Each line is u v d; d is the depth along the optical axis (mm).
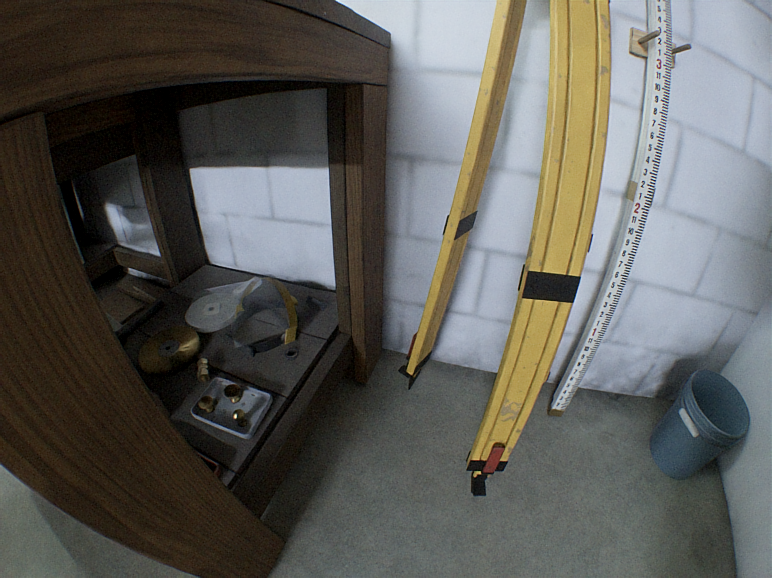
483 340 900
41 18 56
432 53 552
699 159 452
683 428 531
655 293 649
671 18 292
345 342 793
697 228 527
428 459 706
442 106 610
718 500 434
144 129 682
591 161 316
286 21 262
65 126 458
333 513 580
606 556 431
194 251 1012
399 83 608
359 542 526
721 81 333
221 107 752
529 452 706
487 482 645
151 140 719
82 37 90
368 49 468
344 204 630
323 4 304
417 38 541
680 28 319
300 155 770
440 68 566
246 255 1018
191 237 985
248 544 372
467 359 956
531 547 493
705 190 477
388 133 678
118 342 181
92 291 155
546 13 429
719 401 558
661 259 603
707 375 588
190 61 180
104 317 167
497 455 515
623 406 795
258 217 918
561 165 326
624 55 416
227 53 211
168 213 863
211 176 891
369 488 638
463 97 586
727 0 205
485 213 709
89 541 364
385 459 706
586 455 675
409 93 615
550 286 387
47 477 106
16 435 90
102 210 1218
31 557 227
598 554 441
